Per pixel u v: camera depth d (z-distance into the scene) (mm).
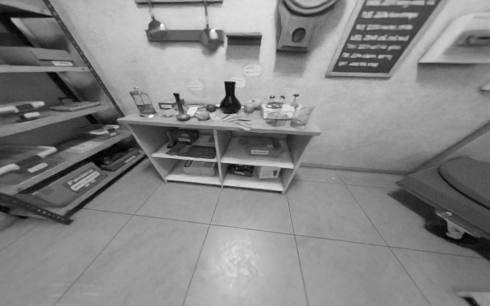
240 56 907
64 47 991
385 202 1192
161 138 1164
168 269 768
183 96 1156
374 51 807
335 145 1340
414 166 1416
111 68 1059
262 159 1044
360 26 741
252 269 776
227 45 873
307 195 1241
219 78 1021
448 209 854
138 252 835
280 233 949
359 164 1485
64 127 1176
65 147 1095
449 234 889
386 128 1152
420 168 1399
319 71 916
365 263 811
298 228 981
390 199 1221
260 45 854
